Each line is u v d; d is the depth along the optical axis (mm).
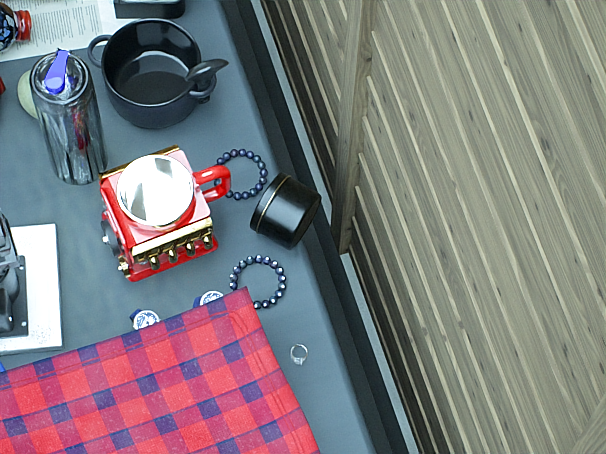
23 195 2149
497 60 1480
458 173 1753
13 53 2222
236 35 2884
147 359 1967
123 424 1942
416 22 1730
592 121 1289
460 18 1573
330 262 2681
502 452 1905
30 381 1949
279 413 1945
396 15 1826
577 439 1575
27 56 2220
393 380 2488
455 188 1772
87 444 1933
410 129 1911
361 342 2601
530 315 1615
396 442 2542
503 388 1811
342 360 2077
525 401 1746
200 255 2117
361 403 2649
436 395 2221
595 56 1242
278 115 2785
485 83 1552
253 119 2192
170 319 1974
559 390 1589
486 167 1641
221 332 1976
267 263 2111
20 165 2164
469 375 1986
